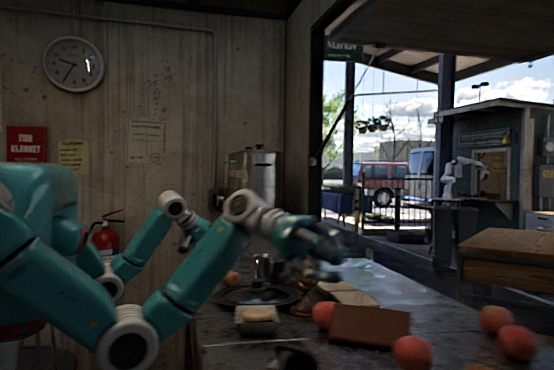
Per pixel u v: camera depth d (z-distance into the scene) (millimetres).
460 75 14399
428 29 2224
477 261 2599
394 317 1292
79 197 2862
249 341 1294
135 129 2920
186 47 2979
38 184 853
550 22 2086
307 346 1264
